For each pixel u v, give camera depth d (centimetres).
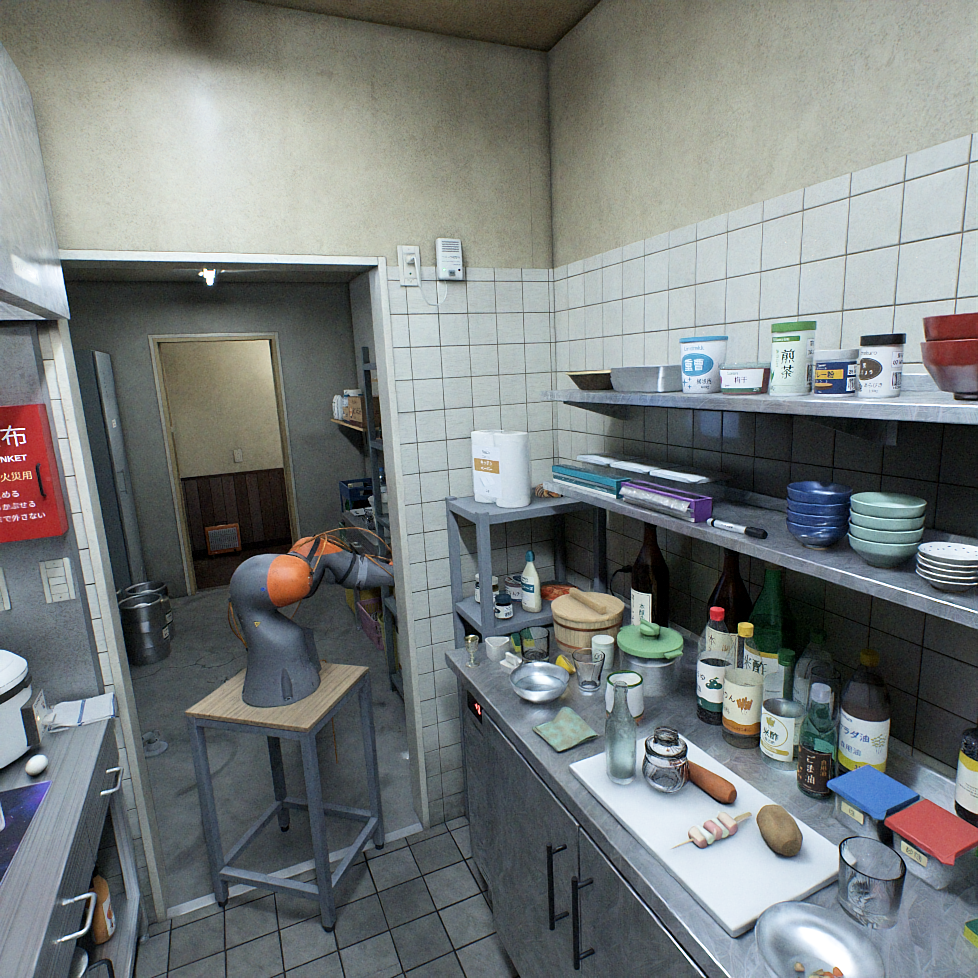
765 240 136.3
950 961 86.1
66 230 161.1
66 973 113.2
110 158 162.3
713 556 163.3
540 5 177.5
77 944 173.5
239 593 187.4
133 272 415.3
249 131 174.0
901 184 109.1
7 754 146.4
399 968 180.2
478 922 194.0
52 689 177.0
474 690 167.4
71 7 154.2
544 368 222.9
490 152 202.2
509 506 197.2
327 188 184.4
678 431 169.6
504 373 217.0
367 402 305.0
